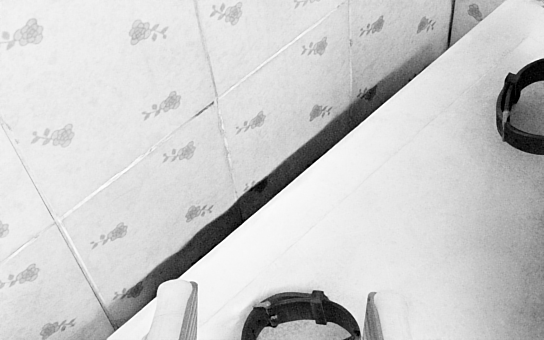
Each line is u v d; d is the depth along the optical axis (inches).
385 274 20.25
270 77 27.56
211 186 28.81
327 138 33.06
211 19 23.60
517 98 22.69
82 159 23.11
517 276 19.93
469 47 24.49
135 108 23.47
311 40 28.05
